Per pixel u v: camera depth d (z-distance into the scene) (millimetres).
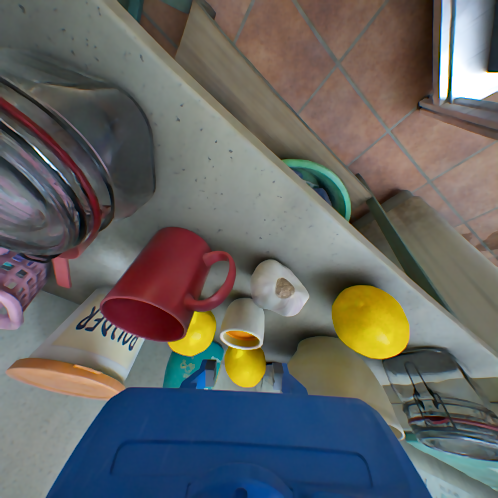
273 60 701
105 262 304
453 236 625
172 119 165
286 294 221
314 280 265
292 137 644
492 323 472
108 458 120
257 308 290
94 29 139
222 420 141
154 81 151
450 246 612
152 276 184
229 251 253
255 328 268
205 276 235
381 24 628
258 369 349
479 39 530
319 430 138
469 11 507
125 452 125
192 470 117
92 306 311
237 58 544
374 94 723
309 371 295
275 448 129
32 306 380
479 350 312
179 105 158
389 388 544
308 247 231
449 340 307
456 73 567
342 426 142
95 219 133
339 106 755
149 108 162
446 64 566
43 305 389
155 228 245
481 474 527
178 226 238
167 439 129
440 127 761
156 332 225
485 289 509
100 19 136
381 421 145
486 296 501
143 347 446
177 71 151
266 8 635
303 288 239
